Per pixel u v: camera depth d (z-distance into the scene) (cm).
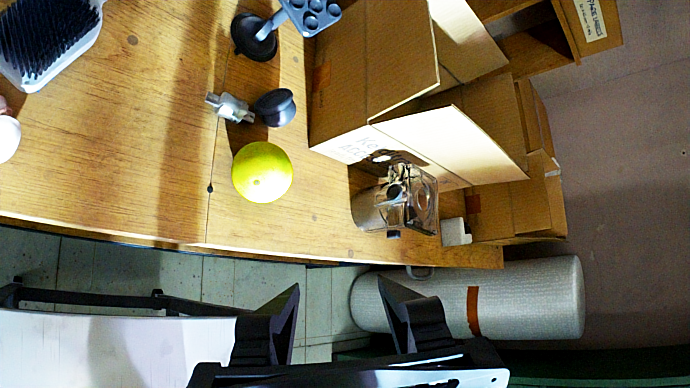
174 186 35.5
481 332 125.3
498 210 79.5
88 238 79.8
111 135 31.3
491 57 61.2
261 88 46.3
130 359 38.3
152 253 109.6
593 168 131.2
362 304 164.4
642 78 118.3
